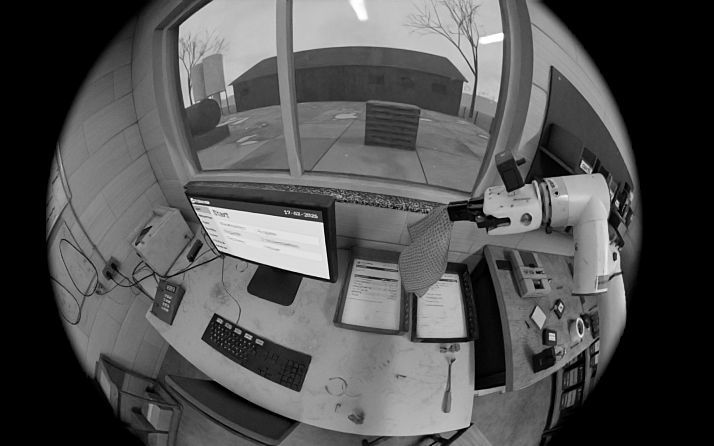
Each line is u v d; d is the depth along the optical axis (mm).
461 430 267
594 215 75
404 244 775
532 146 351
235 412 269
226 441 426
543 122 279
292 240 500
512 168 176
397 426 314
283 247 533
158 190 899
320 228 443
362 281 733
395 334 558
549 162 339
